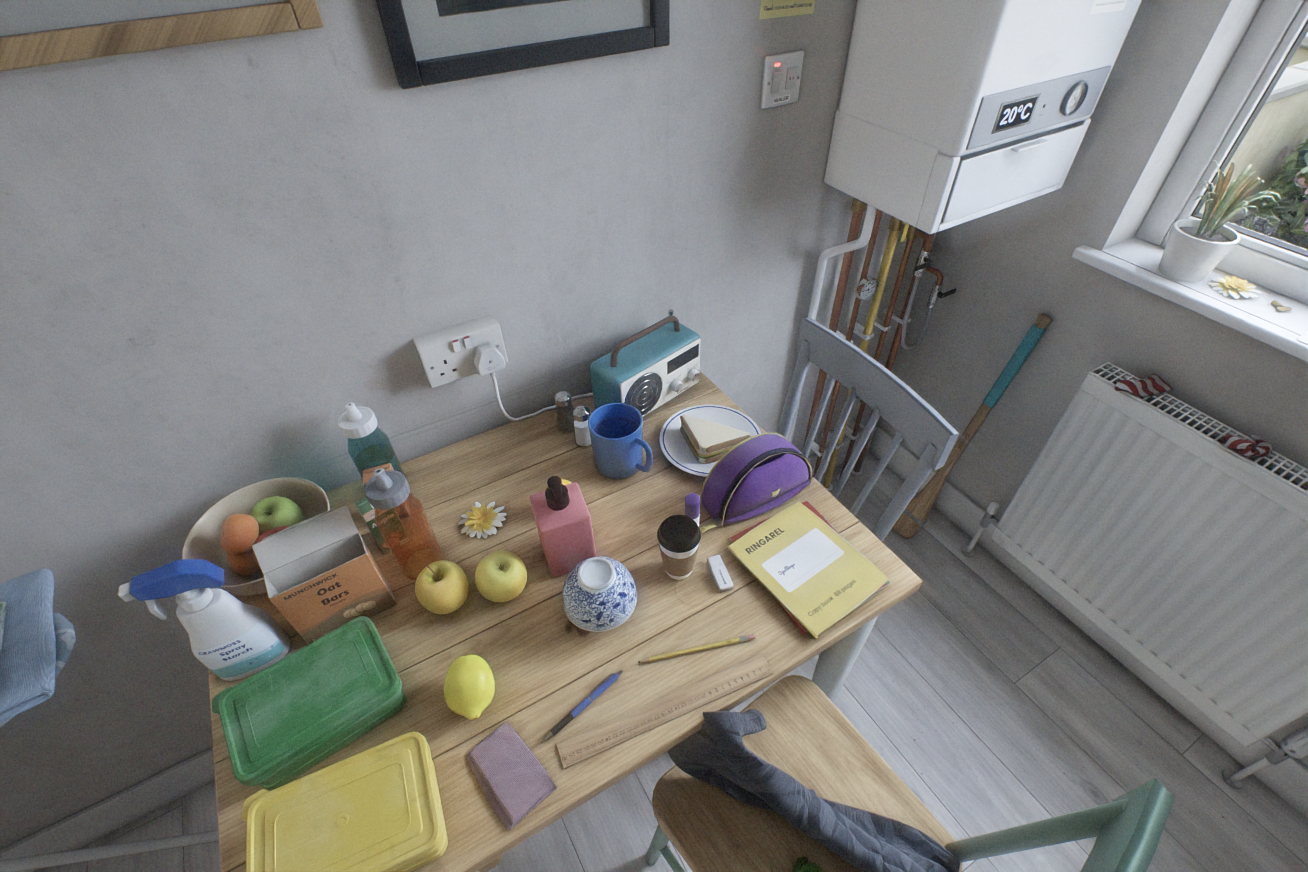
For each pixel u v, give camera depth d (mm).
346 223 892
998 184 1146
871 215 1263
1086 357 1421
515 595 930
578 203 1062
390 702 805
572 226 1083
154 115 714
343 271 930
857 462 2100
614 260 1171
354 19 756
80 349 815
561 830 1374
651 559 1003
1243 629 1244
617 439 1053
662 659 879
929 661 1638
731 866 945
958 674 1611
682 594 955
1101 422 1347
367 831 671
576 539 934
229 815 746
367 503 967
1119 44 1082
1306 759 1317
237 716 766
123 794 1335
